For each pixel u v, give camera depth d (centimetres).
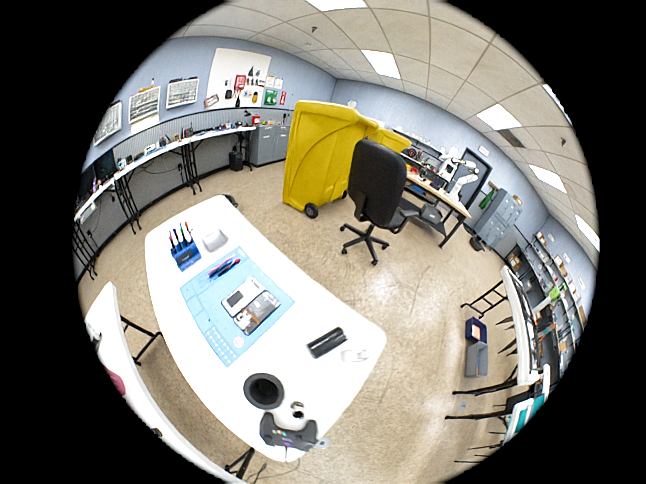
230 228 61.2
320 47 113.4
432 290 147.0
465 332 110.3
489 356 83.7
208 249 49.3
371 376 76.3
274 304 44.3
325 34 71.0
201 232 54.0
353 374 34.0
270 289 47.7
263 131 210.0
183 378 33.3
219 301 38.2
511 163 181.1
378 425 46.1
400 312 119.7
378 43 76.9
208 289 39.1
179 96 54.7
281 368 31.0
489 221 276.3
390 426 44.6
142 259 67.1
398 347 95.4
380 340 43.8
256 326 37.2
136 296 44.1
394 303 125.5
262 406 16.6
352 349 40.1
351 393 29.2
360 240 156.0
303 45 105.1
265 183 218.7
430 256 192.1
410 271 160.2
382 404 59.7
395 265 161.0
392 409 56.2
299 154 139.8
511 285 69.2
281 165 289.6
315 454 24.2
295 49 118.9
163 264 35.6
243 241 58.5
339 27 51.5
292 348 36.3
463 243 267.3
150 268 30.7
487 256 276.2
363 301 120.8
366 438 37.5
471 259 229.2
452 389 63.0
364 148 89.1
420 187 189.0
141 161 50.1
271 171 257.1
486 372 58.4
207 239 52.6
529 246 220.8
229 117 165.7
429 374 77.6
